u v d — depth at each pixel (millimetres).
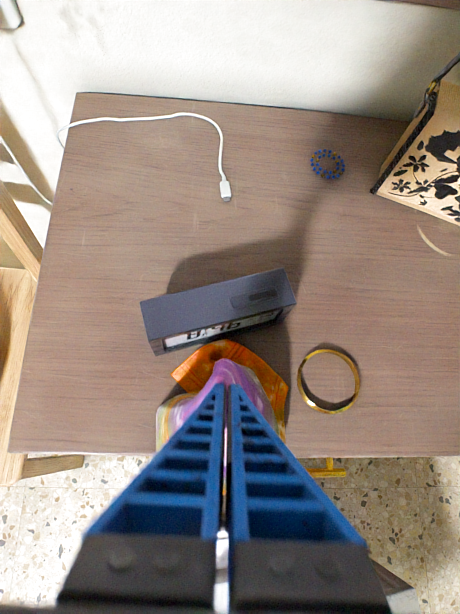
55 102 535
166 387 389
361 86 506
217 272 435
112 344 397
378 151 516
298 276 443
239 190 474
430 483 1204
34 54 464
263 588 60
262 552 67
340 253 458
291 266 446
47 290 409
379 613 59
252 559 66
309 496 88
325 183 490
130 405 380
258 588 60
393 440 393
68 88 513
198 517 81
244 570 64
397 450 390
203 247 444
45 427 365
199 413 132
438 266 466
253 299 352
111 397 380
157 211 453
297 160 497
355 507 1161
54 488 1100
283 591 60
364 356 419
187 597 58
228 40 448
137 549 67
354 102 532
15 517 1065
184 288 425
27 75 493
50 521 1071
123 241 436
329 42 448
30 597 1006
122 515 79
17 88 512
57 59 471
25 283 823
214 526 74
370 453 387
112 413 376
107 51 462
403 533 1149
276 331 419
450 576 1121
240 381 248
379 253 464
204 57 470
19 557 1035
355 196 488
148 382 389
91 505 1095
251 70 487
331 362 414
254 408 139
